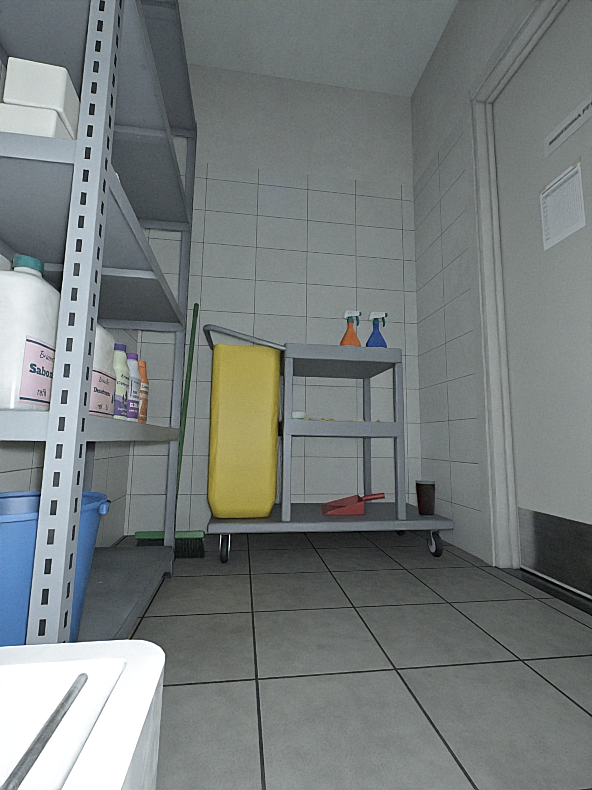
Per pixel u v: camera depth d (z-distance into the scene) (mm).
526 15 1391
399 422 1604
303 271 2162
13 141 558
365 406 2031
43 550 493
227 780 531
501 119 1645
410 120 2396
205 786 521
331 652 857
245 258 2123
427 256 2123
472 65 1748
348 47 2120
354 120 2337
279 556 1559
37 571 489
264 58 2189
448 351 1871
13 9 761
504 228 1602
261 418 1568
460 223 1803
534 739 614
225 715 656
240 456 1538
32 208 734
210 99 2217
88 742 204
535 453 1392
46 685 273
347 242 2225
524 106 1509
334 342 2134
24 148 559
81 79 907
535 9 1363
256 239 2146
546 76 1401
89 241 553
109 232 815
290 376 1564
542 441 1362
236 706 679
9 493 778
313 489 2012
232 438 1542
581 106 1245
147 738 233
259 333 2079
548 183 1374
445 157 1963
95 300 568
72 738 271
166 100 1425
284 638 914
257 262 2130
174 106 1450
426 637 930
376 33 2045
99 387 870
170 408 1961
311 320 2131
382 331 2184
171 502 1366
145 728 226
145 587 964
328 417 2074
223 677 761
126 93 942
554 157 1351
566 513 1252
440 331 1955
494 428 1521
